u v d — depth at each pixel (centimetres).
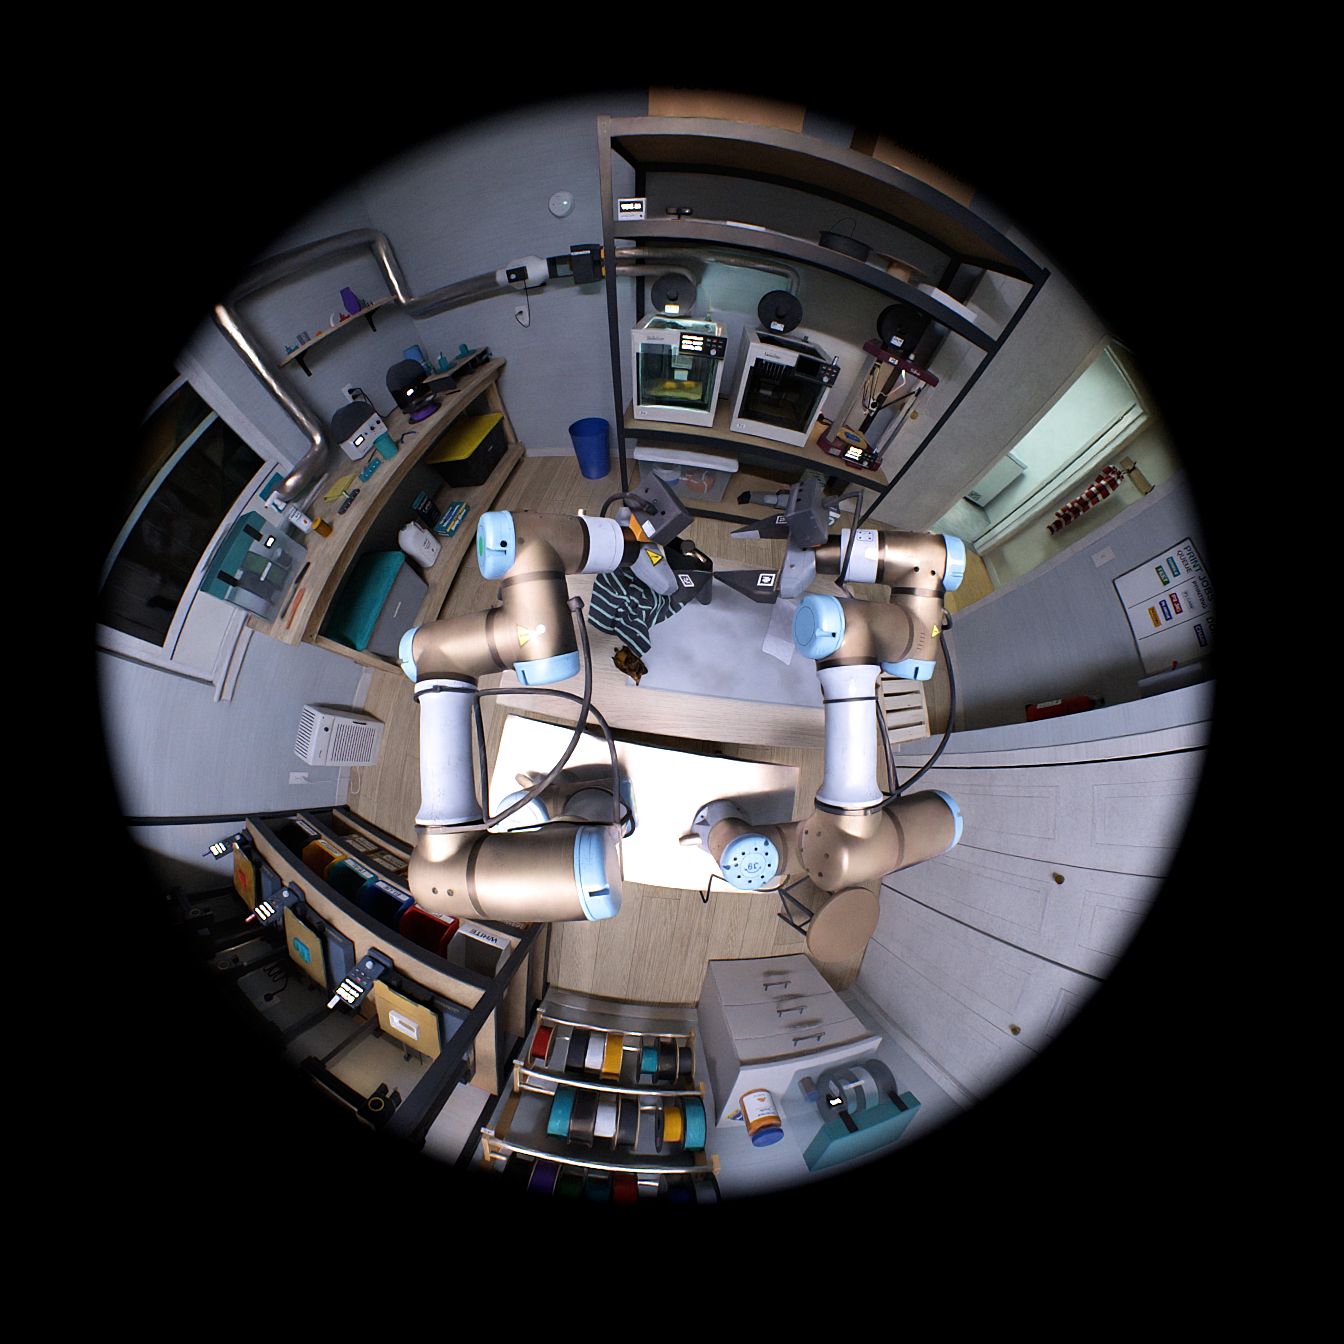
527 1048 46.3
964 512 211.4
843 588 29.2
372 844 92.1
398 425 92.0
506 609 23.0
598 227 53.0
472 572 159.6
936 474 129.0
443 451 135.1
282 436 49.1
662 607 62.2
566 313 95.8
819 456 117.3
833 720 22.3
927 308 36.3
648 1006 82.2
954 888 61.7
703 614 64.5
